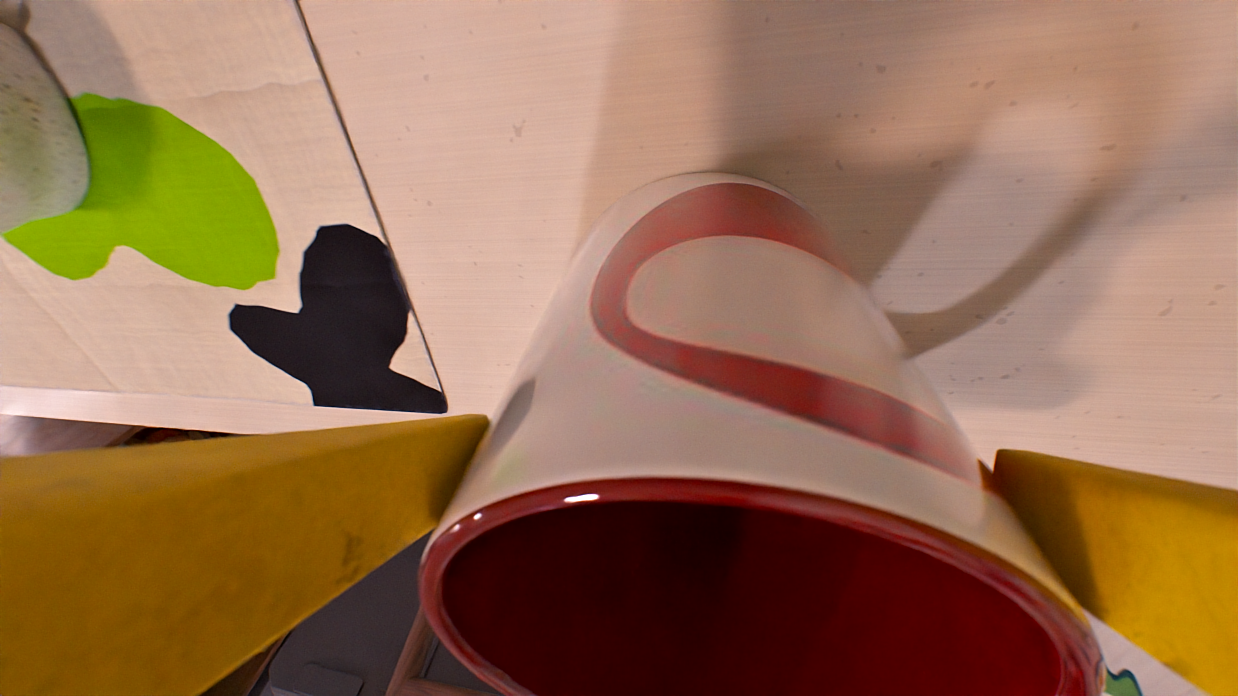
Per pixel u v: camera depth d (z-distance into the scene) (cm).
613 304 6.9
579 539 10.7
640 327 6.1
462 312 15.6
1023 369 12.9
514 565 8.9
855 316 6.5
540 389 6.0
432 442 6.1
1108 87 9.1
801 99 10.3
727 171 11.4
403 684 46.7
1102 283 11.2
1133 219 10.3
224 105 12.8
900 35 9.3
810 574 9.7
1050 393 13.2
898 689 7.3
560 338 7.0
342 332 17.1
